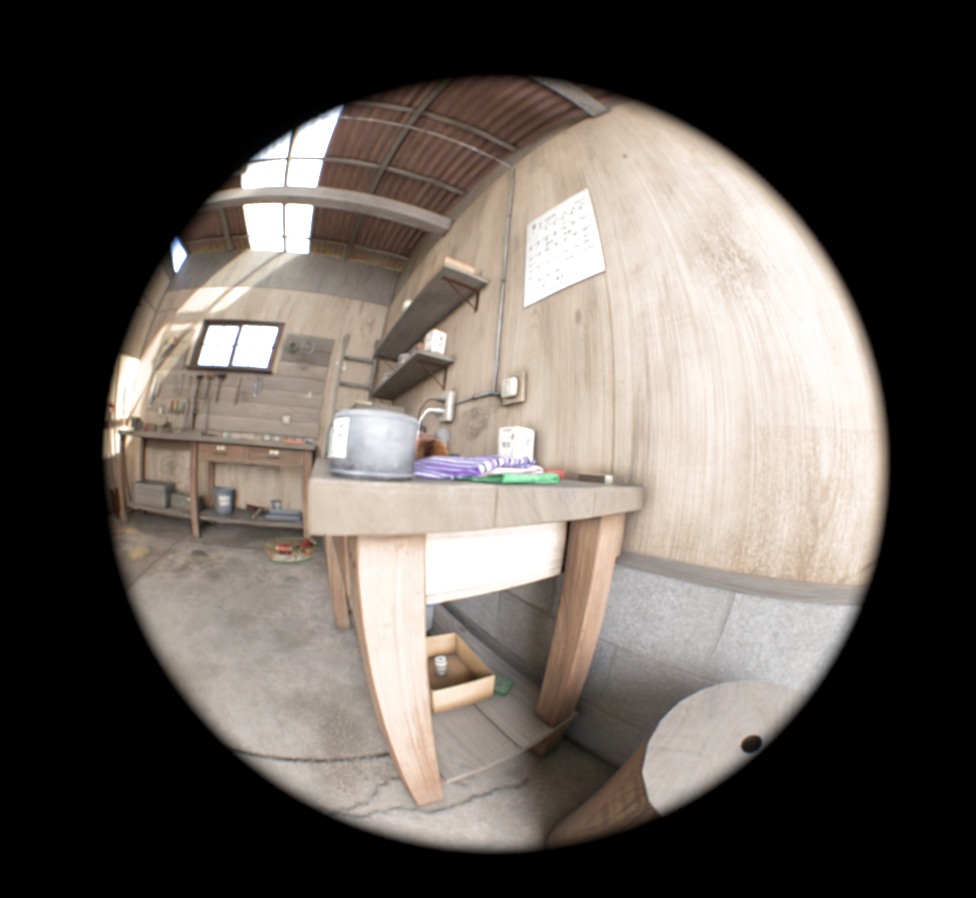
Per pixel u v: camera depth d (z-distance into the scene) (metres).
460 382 1.063
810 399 0.205
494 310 0.909
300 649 0.703
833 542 0.155
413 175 1.150
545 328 0.698
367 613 0.214
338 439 0.210
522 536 0.424
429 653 0.672
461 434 1.023
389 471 0.217
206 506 1.555
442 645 0.694
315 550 1.791
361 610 0.213
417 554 0.245
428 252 1.835
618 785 0.126
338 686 0.589
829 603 0.129
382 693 0.214
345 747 0.345
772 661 0.186
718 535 0.340
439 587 0.343
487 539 0.385
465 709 0.478
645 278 0.445
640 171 0.367
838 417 0.159
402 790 0.253
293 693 0.468
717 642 0.292
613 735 0.383
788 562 0.225
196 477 1.235
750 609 0.261
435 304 1.130
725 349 0.330
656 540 0.434
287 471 2.165
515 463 0.345
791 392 0.236
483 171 1.167
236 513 1.662
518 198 0.835
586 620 0.418
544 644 0.616
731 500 0.328
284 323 2.000
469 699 0.498
